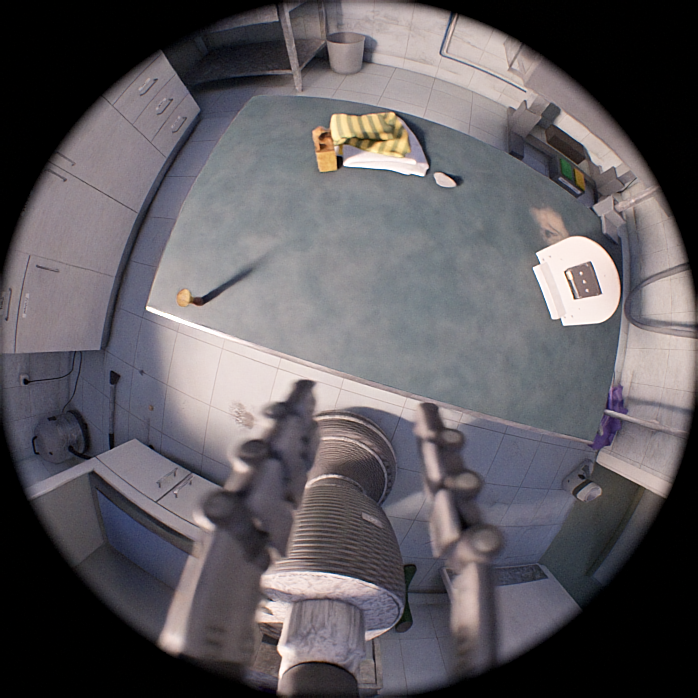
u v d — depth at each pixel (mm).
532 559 1146
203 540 51
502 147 1078
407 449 1135
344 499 557
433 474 88
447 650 652
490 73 832
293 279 406
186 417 1151
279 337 408
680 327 605
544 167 1073
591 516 1130
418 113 1082
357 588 322
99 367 1158
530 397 404
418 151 388
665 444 578
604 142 522
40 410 874
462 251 399
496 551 51
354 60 944
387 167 388
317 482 775
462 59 802
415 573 1157
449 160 394
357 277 404
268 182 401
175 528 668
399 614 325
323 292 405
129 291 1140
